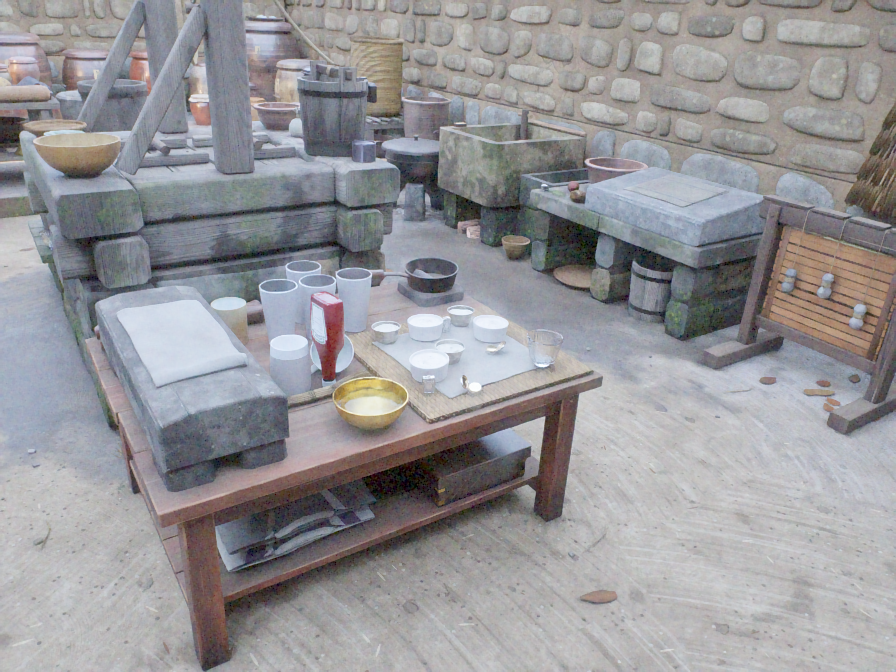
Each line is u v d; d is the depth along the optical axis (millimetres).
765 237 2539
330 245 2293
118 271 1856
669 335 2893
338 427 1392
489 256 3695
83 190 1773
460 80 4836
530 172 3734
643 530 1792
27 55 5523
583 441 2150
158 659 1379
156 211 1929
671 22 3346
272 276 2159
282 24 6483
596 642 1467
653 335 2885
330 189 2189
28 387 2281
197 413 1150
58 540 1661
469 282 3335
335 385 1497
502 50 4411
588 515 1835
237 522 1479
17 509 1752
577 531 1777
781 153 3037
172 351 1320
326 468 1293
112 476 1887
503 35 4375
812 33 2815
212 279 2057
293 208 2167
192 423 1151
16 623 1441
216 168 2062
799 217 2429
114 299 1548
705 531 1800
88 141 1986
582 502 1883
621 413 2311
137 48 6432
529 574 1634
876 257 2262
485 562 1662
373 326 1723
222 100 1929
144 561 1613
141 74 6086
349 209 2211
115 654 1385
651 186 3002
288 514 1506
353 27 5952
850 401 2459
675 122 3459
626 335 2872
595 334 2867
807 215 2401
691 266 2690
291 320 1676
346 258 2271
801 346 2856
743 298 2960
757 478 2019
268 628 1459
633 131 3688
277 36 6459
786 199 2485
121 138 2462
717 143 3269
